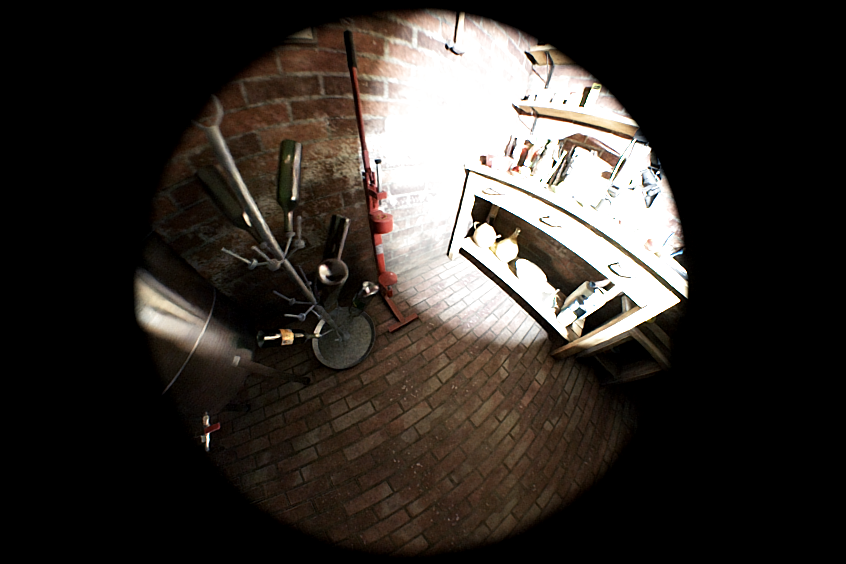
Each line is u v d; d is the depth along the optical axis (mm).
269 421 523
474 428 596
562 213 532
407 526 295
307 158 435
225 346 306
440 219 1117
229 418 465
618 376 537
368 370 790
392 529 284
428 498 382
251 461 367
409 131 554
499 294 1195
